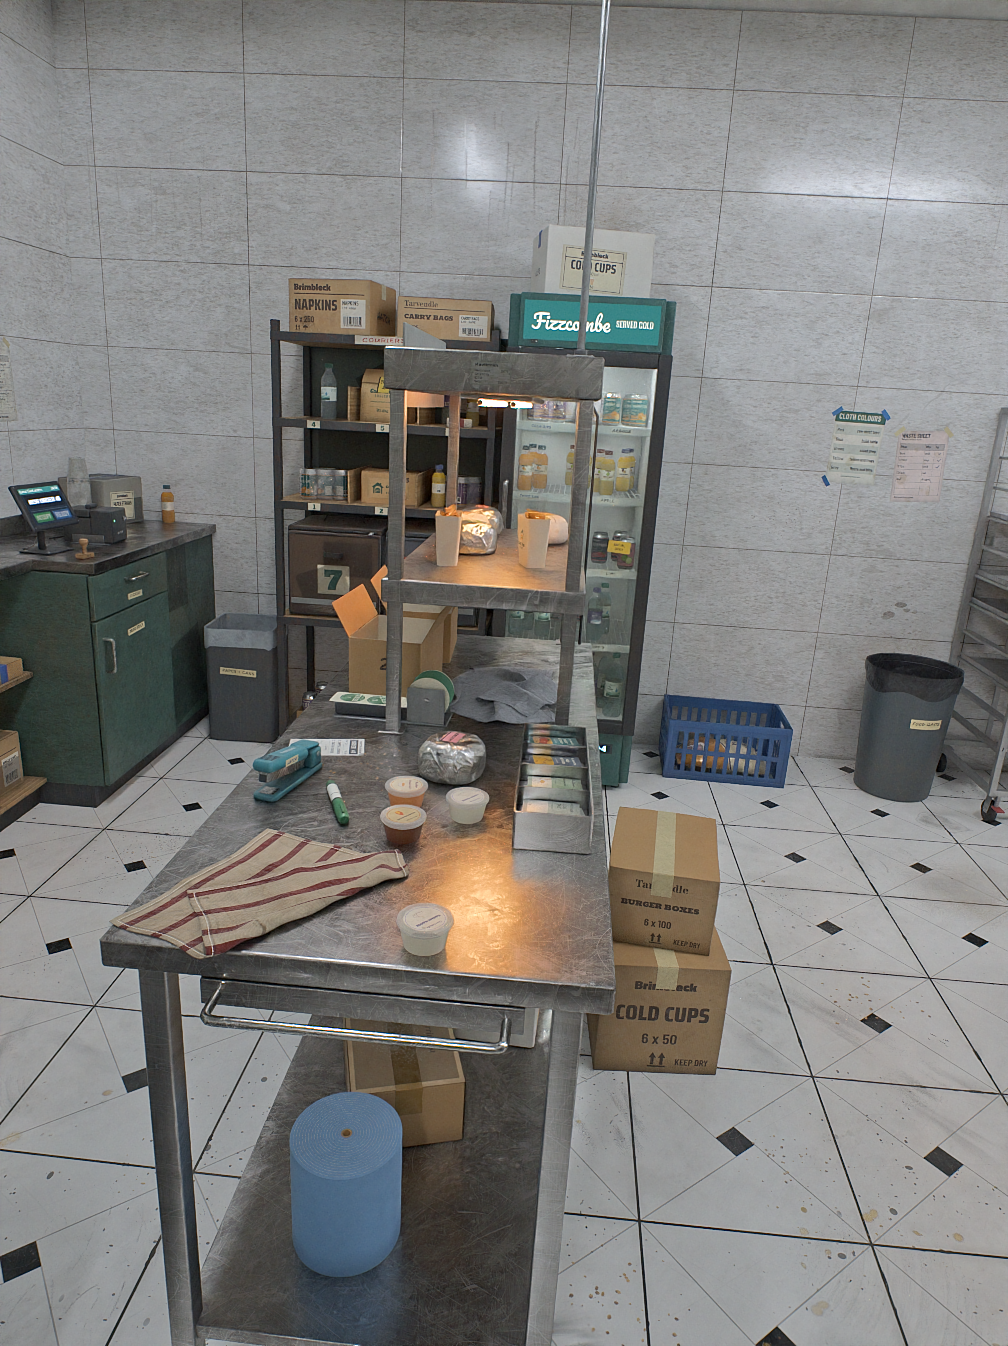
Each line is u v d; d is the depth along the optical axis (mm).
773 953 2595
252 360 3799
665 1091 2042
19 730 3177
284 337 3328
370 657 1862
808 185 3444
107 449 3959
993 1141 1945
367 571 3602
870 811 3586
